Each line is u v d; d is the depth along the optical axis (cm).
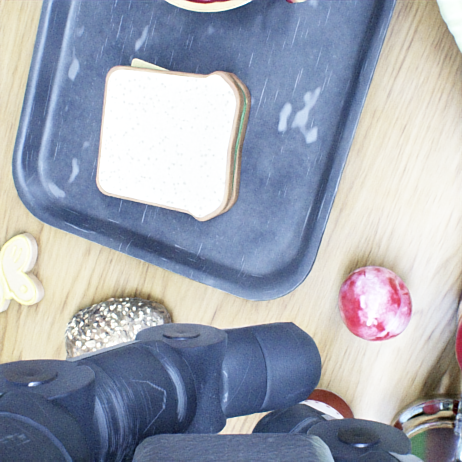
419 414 54.5
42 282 65.4
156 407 14.1
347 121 52.6
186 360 15.3
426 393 55.8
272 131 56.2
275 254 57.7
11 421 10.9
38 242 64.9
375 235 55.3
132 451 13.8
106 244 60.3
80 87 60.9
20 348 67.3
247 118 56.1
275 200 57.0
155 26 58.0
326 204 53.9
